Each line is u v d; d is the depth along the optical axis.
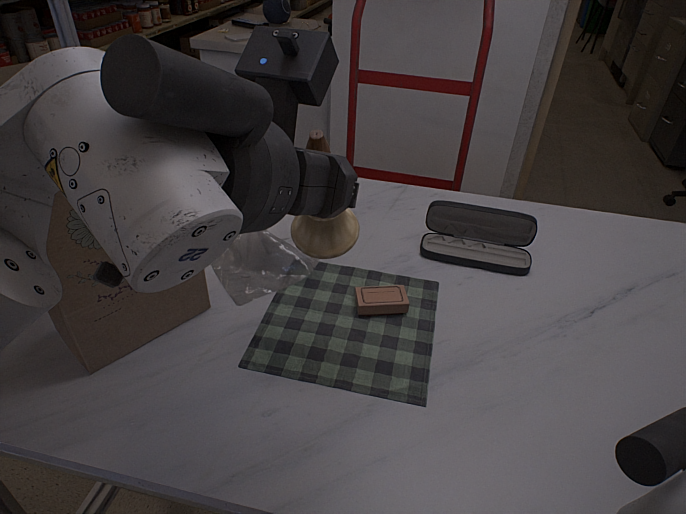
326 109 1.640
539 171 2.884
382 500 0.496
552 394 0.612
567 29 1.388
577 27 6.505
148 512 1.216
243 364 0.631
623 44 4.237
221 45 1.592
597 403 0.604
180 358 0.637
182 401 0.583
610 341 0.692
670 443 0.336
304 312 0.715
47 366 0.618
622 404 0.604
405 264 0.821
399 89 1.493
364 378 0.620
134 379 0.607
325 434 0.554
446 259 0.823
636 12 4.047
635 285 0.799
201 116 0.233
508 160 1.534
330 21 1.784
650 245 0.897
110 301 0.579
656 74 3.272
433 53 1.407
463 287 0.778
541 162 2.988
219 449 0.535
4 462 1.307
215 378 0.613
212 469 0.516
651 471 0.330
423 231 0.906
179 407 0.576
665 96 3.130
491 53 1.368
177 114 0.219
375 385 0.612
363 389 0.606
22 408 0.567
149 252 0.211
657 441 0.333
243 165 0.285
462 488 0.509
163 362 0.630
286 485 0.505
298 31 0.363
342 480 0.511
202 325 0.687
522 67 1.368
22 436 0.538
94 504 1.015
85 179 0.219
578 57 5.171
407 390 0.608
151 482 0.504
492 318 0.721
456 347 0.671
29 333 0.662
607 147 3.218
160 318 0.651
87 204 0.222
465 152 1.295
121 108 0.208
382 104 1.534
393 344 0.670
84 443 0.534
